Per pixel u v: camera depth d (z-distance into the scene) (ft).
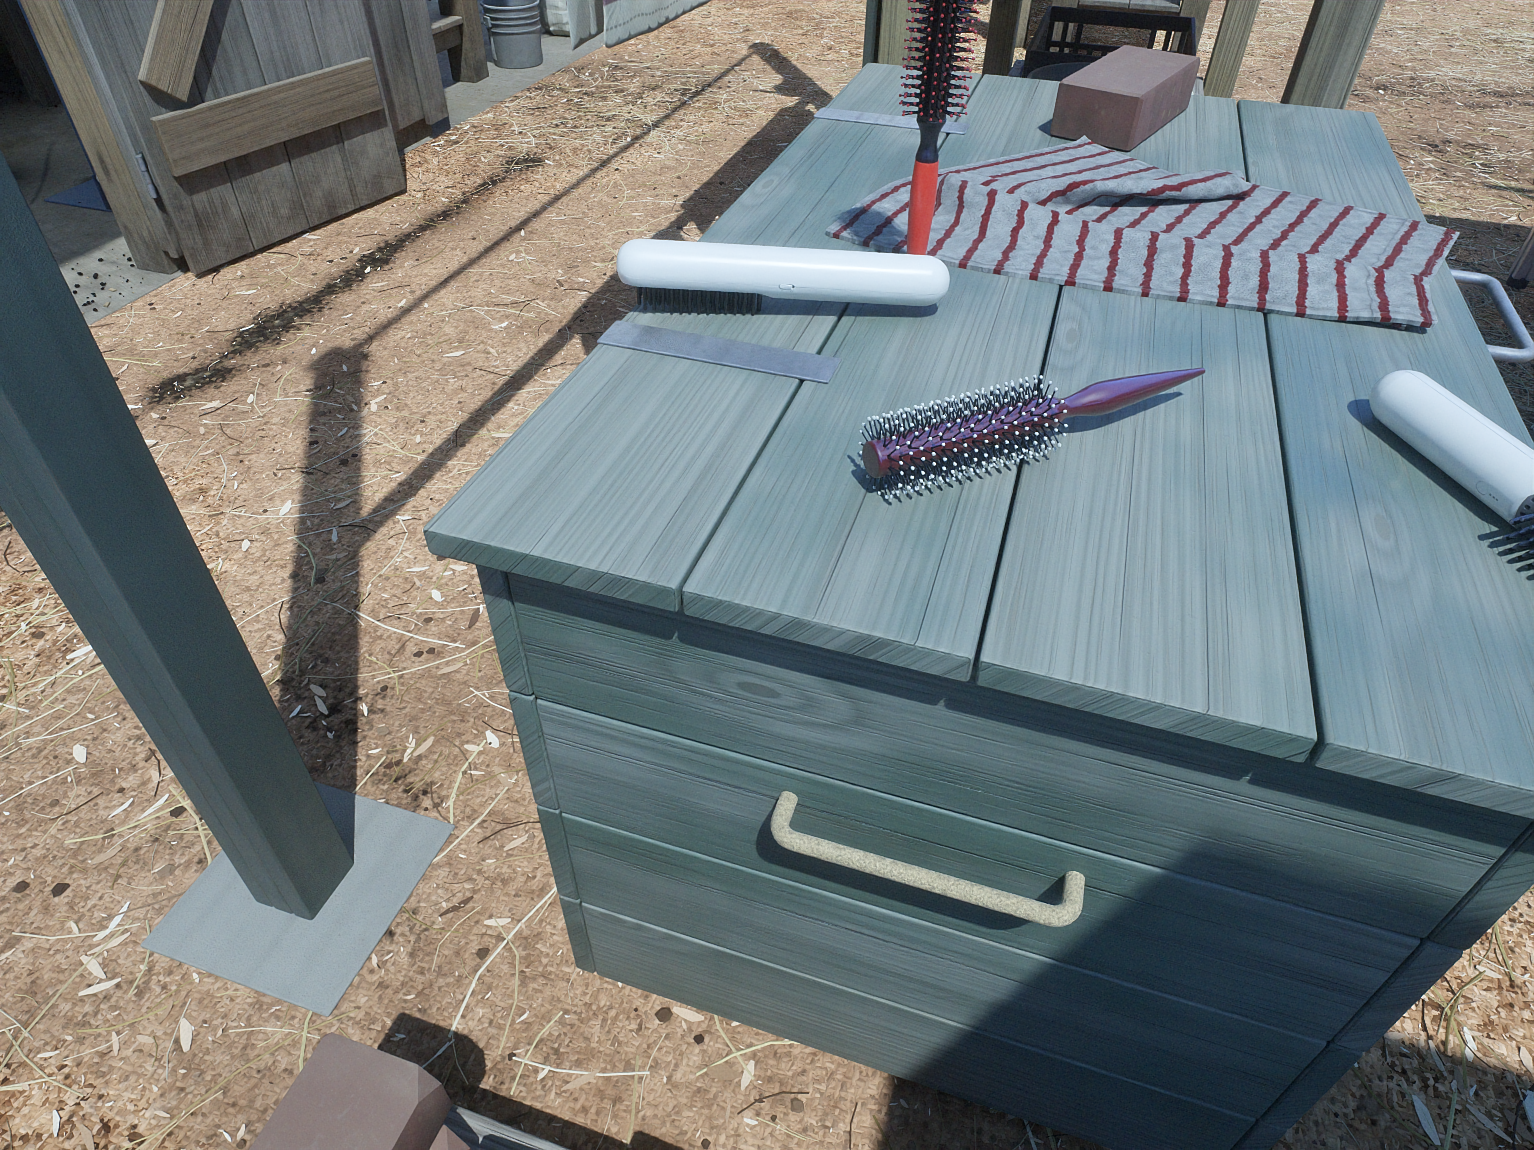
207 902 3.237
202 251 6.744
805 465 1.919
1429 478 1.914
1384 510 1.833
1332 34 4.010
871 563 1.698
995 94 3.859
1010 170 3.164
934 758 1.813
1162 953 1.975
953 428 1.821
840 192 3.033
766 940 2.468
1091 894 1.925
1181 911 1.870
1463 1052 2.933
